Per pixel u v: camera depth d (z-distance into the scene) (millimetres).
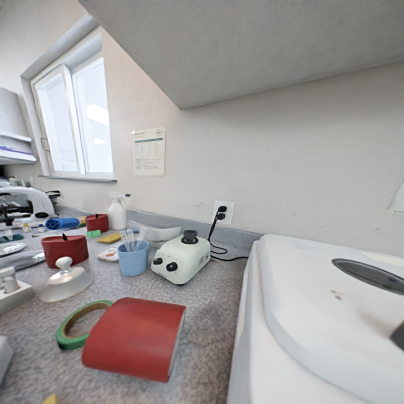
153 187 626
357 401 66
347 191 337
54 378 135
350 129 311
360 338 74
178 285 275
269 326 97
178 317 155
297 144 359
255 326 101
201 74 325
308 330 78
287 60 276
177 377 142
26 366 142
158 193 621
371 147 303
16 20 805
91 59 729
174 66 310
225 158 451
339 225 360
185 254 284
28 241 416
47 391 126
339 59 266
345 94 302
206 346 173
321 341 73
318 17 207
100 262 336
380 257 186
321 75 304
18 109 1051
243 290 227
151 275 302
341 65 278
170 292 257
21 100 1020
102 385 133
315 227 384
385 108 282
